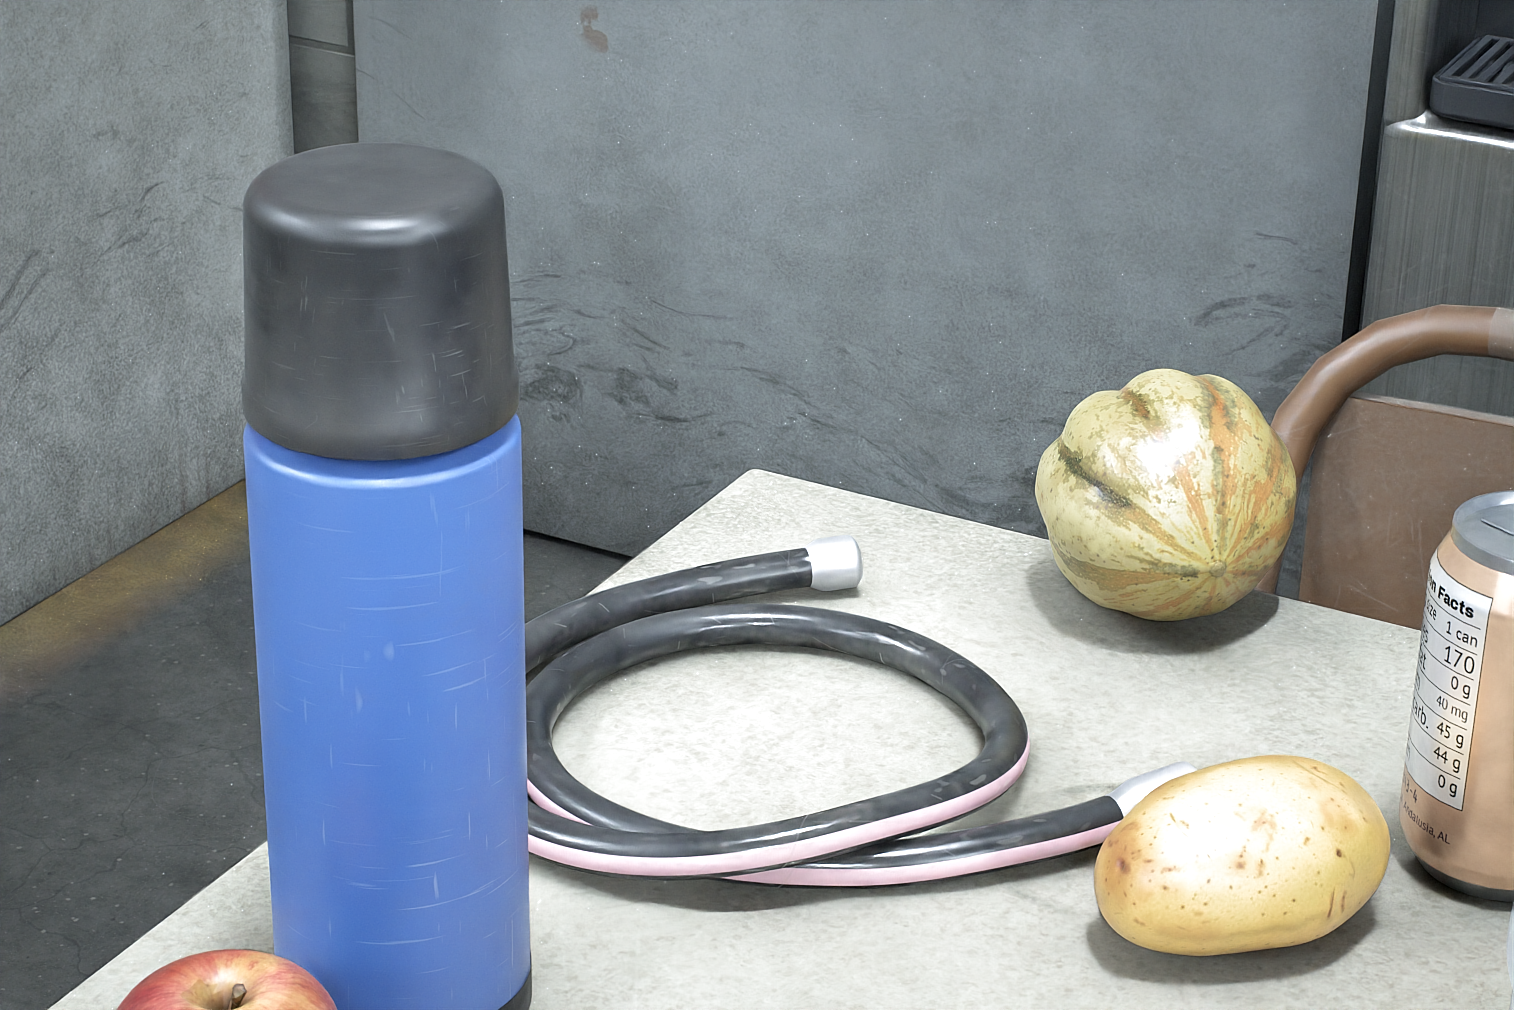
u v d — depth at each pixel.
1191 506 1.107
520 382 2.810
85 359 2.721
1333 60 2.319
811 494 1.256
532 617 2.734
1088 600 1.176
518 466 0.844
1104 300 2.490
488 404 0.820
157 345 2.809
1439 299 2.047
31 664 2.640
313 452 0.809
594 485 2.815
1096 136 2.437
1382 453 1.360
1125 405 1.131
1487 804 0.968
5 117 2.556
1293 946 0.965
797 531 1.225
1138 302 2.475
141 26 2.687
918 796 0.986
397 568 0.822
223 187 2.845
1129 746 1.076
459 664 0.842
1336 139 2.341
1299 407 1.354
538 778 1.022
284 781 0.864
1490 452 1.339
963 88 2.478
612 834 0.978
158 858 2.366
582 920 0.971
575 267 2.731
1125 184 2.441
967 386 2.583
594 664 1.097
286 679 0.847
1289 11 2.320
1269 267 2.409
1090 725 1.089
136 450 2.816
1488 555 0.943
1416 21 1.986
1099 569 1.121
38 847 2.377
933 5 2.462
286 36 2.880
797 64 2.543
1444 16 1.998
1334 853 0.939
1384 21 2.312
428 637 0.833
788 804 1.037
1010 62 2.449
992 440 2.591
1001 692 1.074
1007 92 2.460
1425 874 1.005
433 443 0.810
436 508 0.818
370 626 0.828
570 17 2.633
